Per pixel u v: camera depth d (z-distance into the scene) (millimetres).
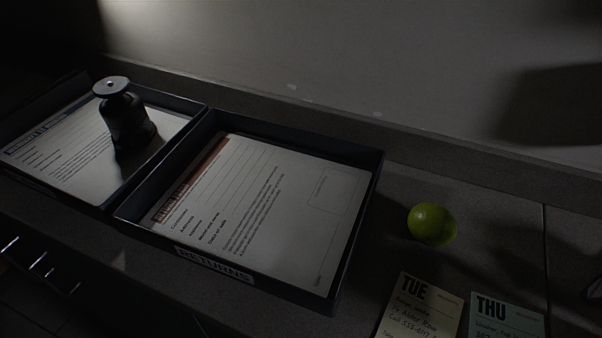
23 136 616
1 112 662
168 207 498
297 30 490
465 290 412
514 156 468
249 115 632
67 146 594
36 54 800
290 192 512
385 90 496
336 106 554
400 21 422
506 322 384
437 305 399
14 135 618
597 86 382
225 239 459
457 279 422
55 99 666
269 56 542
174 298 416
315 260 435
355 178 528
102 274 543
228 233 465
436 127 503
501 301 400
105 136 610
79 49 716
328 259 435
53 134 617
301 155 566
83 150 586
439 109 481
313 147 573
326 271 424
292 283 414
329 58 499
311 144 569
